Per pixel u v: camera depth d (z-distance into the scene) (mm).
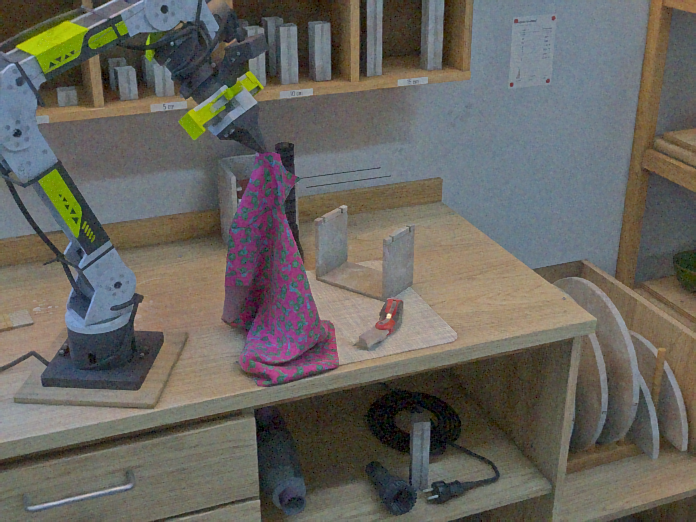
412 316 1492
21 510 1253
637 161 2097
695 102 2129
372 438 1797
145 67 1577
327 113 1805
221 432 1321
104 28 1145
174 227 1764
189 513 1370
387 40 1783
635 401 1756
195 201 1778
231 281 1341
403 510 1595
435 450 1762
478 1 1827
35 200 1665
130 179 1714
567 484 1822
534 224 2100
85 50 1140
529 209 2078
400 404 1890
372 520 1583
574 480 1834
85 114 1468
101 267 1261
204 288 1592
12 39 1151
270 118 1766
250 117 1268
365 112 1834
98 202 1709
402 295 1559
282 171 1289
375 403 1899
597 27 1951
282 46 1577
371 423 1843
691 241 2302
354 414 1872
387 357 1380
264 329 1392
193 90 1242
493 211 2044
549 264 2163
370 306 1524
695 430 1887
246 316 1422
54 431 1213
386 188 1900
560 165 2060
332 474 1697
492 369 1821
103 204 1714
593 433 1767
